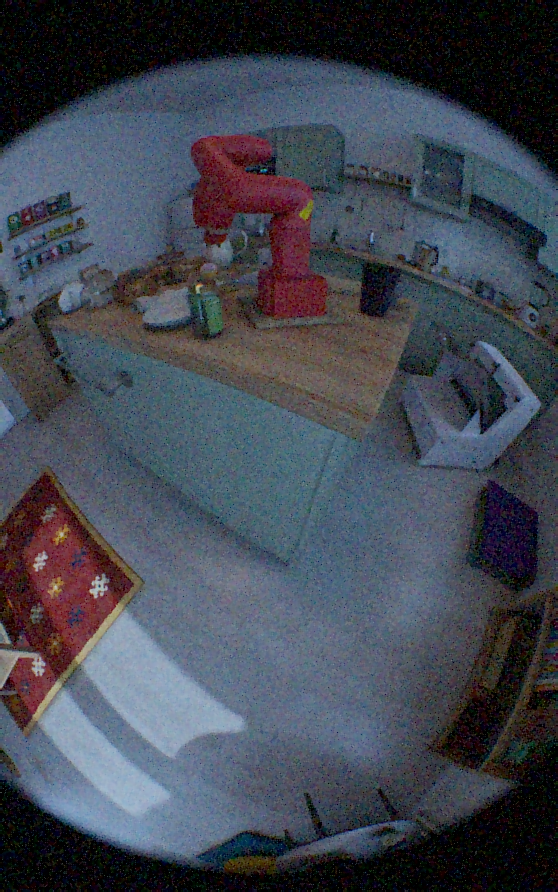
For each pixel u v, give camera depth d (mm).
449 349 1097
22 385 1333
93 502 1208
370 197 1179
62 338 700
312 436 363
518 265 818
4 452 1454
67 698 566
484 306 1033
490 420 1018
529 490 1120
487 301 987
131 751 466
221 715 647
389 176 915
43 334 1518
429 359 1610
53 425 1598
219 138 176
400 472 1304
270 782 425
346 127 601
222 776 442
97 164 704
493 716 344
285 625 885
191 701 678
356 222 1452
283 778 439
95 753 398
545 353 872
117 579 970
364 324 454
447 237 1098
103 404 926
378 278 401
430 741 446
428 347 1548
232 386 373
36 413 1557
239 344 390
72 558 1007
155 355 427
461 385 1173
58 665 662
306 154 894
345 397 308
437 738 442
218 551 1076
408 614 867
